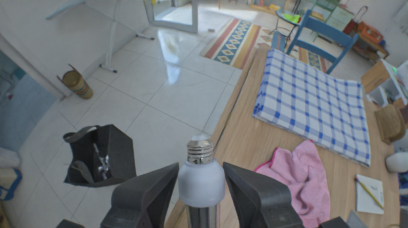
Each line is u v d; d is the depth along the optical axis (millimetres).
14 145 946
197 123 1157
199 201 104
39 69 854
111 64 1529
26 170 842
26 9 534
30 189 765
